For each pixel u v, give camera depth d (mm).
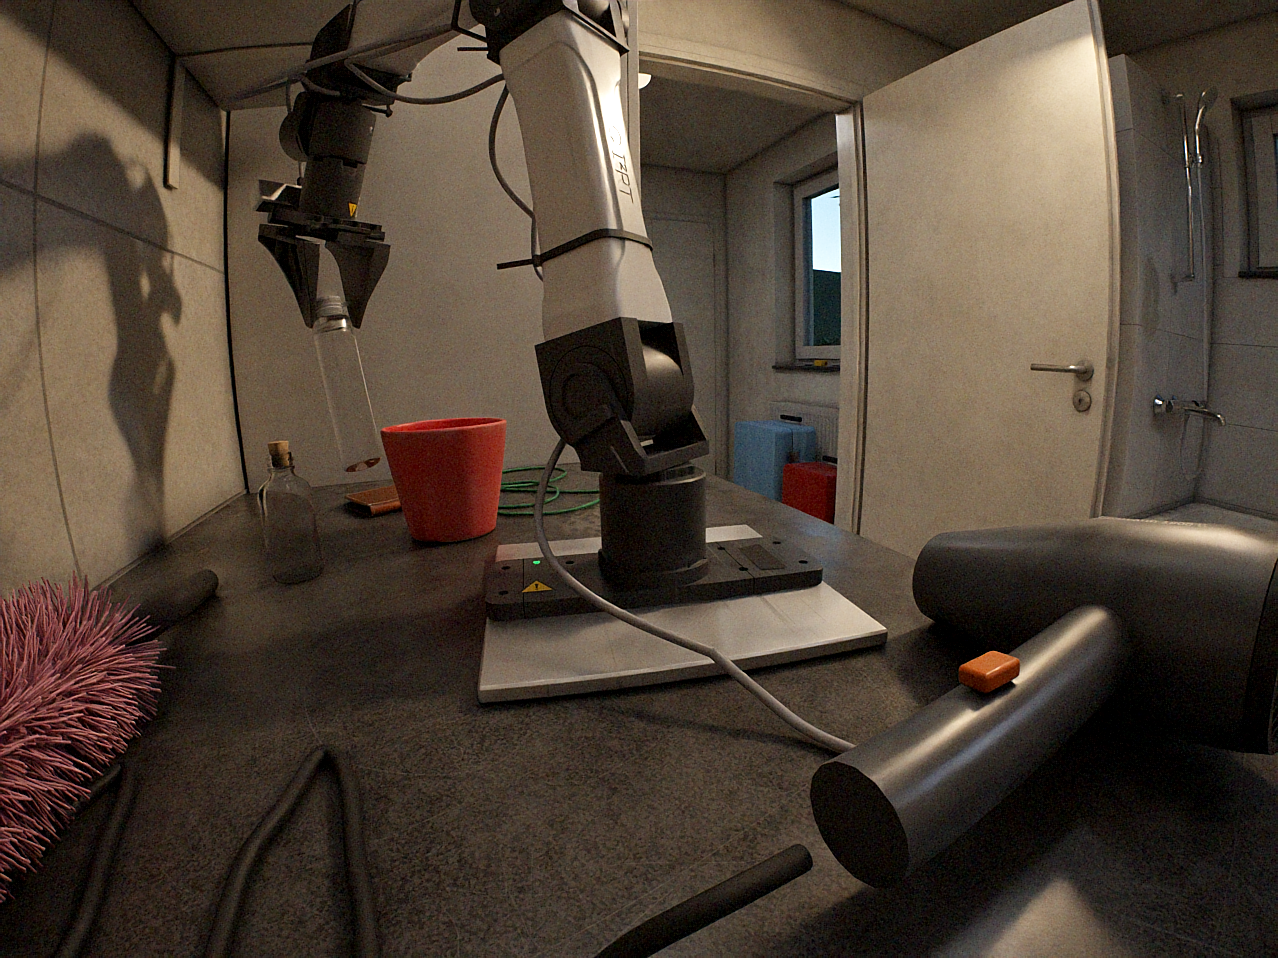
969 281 1478
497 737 207
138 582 345
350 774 171
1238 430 1511
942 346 1614
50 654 133
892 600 324
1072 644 150
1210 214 1444
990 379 1466
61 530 289
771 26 1585
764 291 3509
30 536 255
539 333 784
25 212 235
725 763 192
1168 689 143
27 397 256
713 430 4141
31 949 79
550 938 121
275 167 603
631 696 237
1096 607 170
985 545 244
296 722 206
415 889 133
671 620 289
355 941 108
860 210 1860
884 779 110
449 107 666
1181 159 1233
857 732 205
